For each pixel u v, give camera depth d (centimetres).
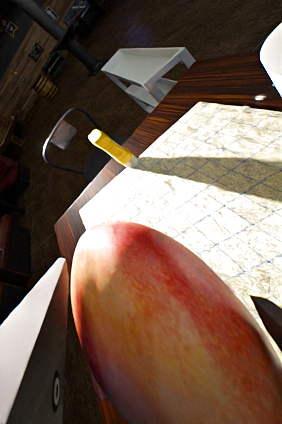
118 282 6.6
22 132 660.4
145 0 263.6
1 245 147.5
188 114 32.9
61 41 261.1
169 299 5.6
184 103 35.4
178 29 149.3
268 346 5.0
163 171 31.1
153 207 29.2
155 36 177.2
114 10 418.2
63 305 7.6
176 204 26.4
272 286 16.0
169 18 172.5
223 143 25.5
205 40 116.0
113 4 471.6
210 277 6.4
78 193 145.7
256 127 23.2
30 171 297.9
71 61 566.0
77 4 556.0
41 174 244.6
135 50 78.7
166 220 26.4
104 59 273.0
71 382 75.8
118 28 306.9
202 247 21.4
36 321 5.9
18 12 658.9
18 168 284.4
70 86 384.6
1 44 705.7
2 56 727.0
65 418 70.7
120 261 7.1
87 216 41.4
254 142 22.5
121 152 35.2
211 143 26.8
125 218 32.5
